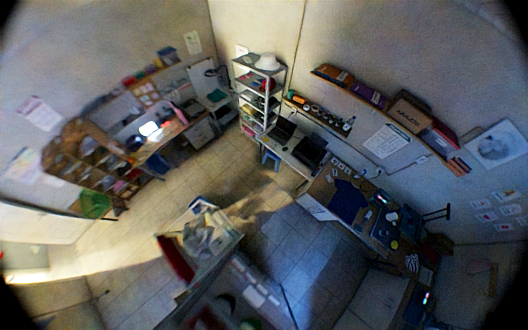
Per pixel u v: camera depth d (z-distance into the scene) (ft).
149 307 3.935
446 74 1.600
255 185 7.593
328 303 4.398
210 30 5.792
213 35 6.101
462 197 2.270
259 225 6.471
